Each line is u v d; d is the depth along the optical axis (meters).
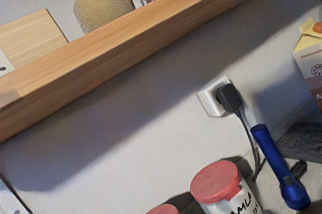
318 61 0.432
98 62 0.201
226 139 0.473
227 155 0.472
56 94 0.225
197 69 0.454
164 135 0.425
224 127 0.472
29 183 0.346
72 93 0.280
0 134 0.249
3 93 0.157
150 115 0.417
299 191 0.326
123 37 0.188
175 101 0.435
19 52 0.204
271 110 0.518
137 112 0.408
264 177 0.438
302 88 0.554
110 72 0.305
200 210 0.429
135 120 0.407
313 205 0.324
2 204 0.329
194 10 0.242
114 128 0.393
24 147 0.345
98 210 0.380
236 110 0.408
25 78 0.162
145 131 0.412
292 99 0.542
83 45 0.176
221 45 0.476
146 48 0.294
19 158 0.342
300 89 0.552
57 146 0.361
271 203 0.371
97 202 0.380
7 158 0.337
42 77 0.166
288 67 0.540
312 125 0.463
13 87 0.159
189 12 0.236
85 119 0.377
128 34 0.189
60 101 0.283
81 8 0.236
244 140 0.489
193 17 0.284
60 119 0.364
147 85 0.416
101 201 0.382
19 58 0.203
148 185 0.411
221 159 0.467
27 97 0.169
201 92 0.421
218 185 0.329
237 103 0.402
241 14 0.496
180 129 0.437
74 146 0.370
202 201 0.329
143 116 0.412
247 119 0.493
